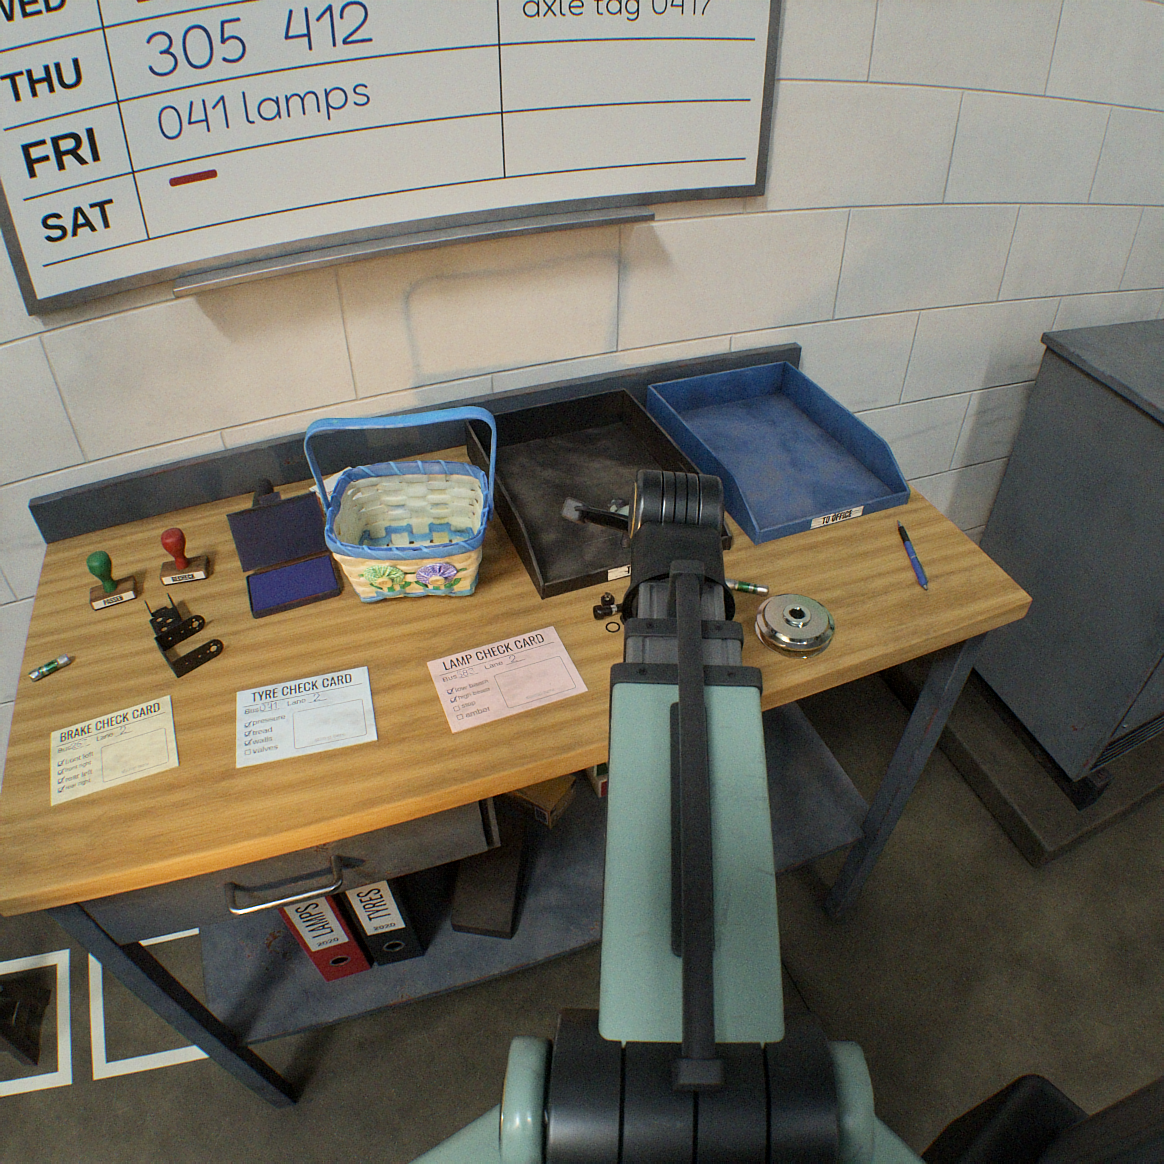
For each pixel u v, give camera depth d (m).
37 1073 1.256
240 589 0.983
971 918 1.568
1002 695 1.773
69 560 1.026
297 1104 1.283
